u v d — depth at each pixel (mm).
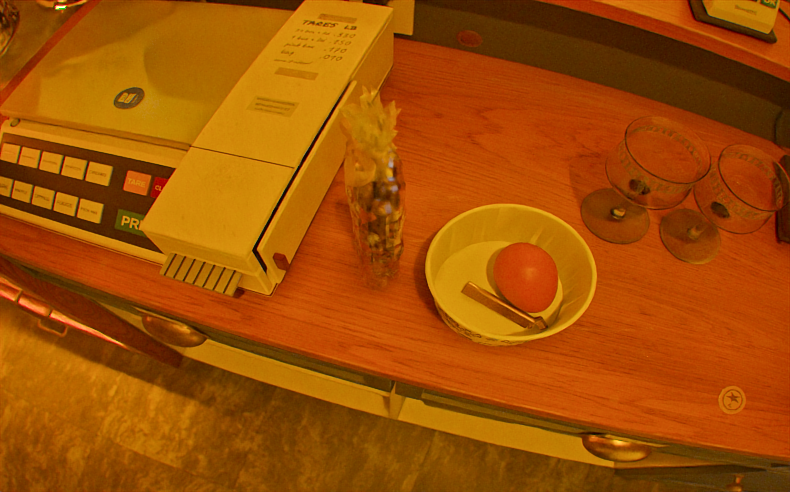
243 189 479
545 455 1358
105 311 1010
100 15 617
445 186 630
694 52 586
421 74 704
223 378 1437
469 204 621
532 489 1319
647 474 1050
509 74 708
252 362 1340
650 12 530
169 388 1419
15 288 1236
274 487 1315
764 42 524
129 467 1318
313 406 1411
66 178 558
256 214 469
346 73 539
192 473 1322
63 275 601
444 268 580
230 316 562
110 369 1435
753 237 610
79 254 590
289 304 569
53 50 590
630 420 519
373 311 567
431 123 668
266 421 1391
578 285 533
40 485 1273
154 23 602
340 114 539
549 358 548
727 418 516
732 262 595
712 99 651
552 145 658
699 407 523
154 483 1303
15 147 561
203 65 565
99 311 988
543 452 1252
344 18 578
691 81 636
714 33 522
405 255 594
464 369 543
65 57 582
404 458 1356
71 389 1404
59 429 1351
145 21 605
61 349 1453
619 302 573
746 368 540
